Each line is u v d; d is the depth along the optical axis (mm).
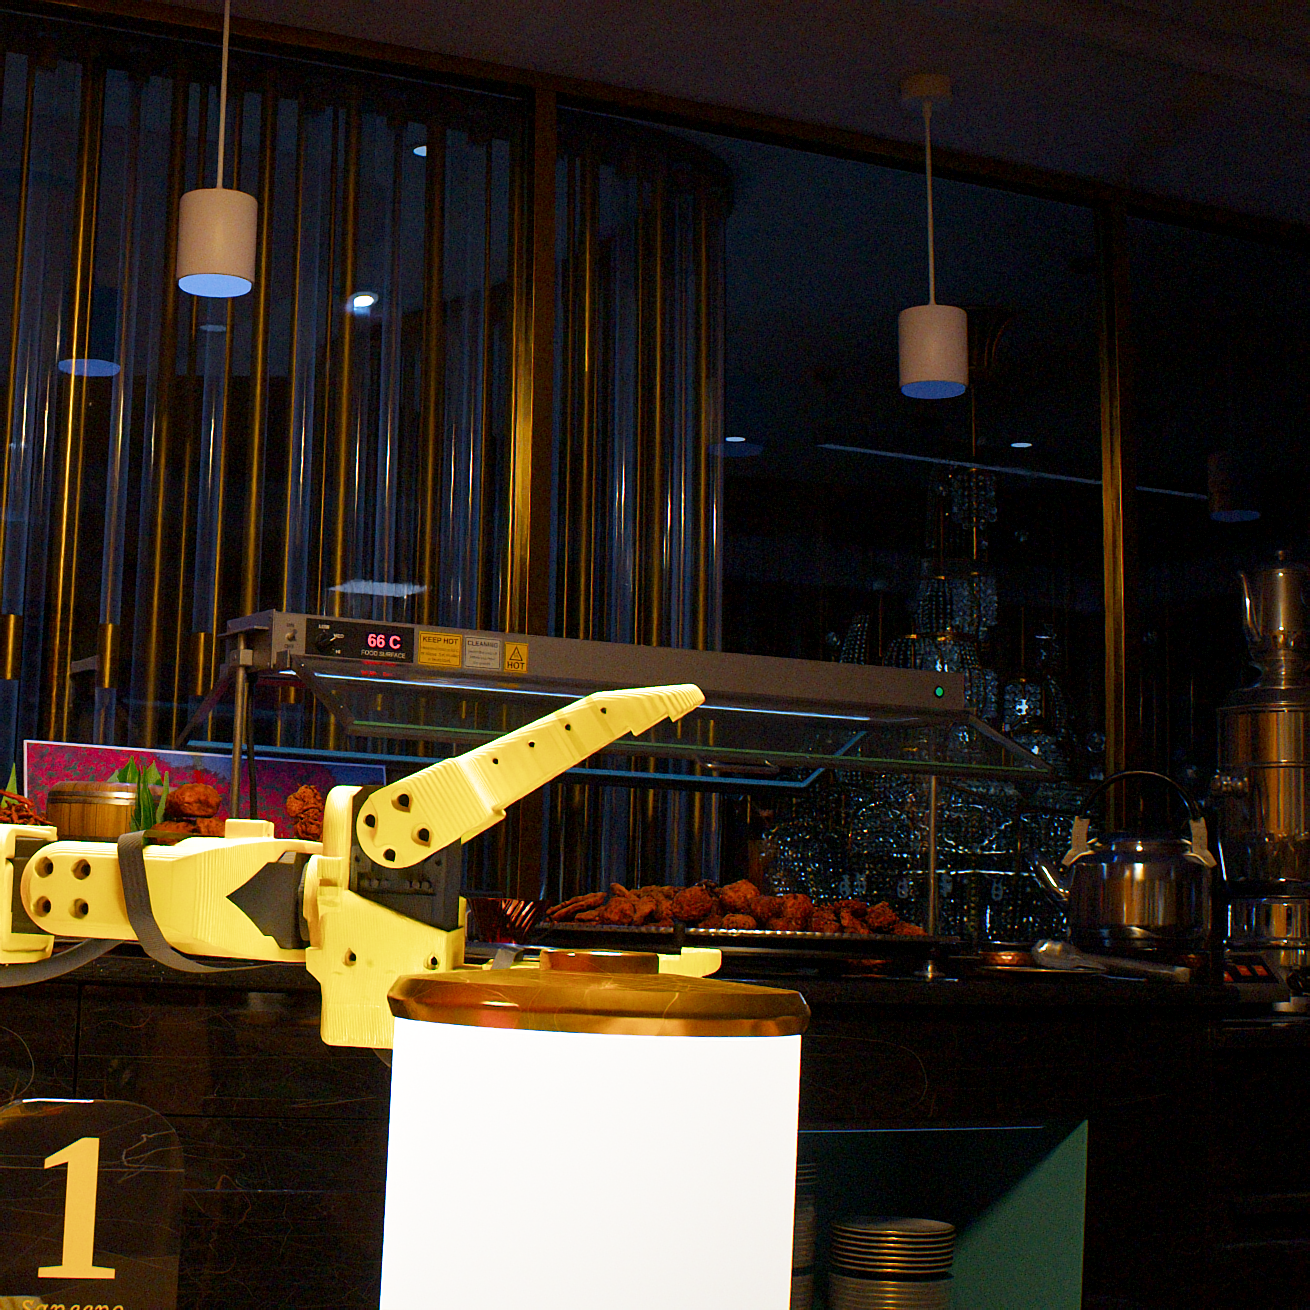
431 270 4017
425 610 3909
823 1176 3323
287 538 3927
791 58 3759
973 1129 3219
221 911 590
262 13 3736
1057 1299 2993
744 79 3871
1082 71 3700
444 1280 428
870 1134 3357
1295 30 3516
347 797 590
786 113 4017
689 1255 414
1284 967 3528
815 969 3668
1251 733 3621
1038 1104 2973
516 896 3663
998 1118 2951
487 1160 426
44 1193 712
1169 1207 3014
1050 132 3998
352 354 3937
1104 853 3490
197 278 3329
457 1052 435
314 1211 2659
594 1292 413
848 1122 2883
